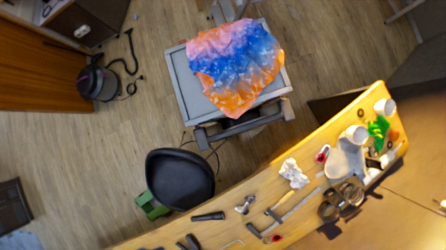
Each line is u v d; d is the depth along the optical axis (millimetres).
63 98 1271
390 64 1836
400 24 1860
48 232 1704
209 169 955
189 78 664
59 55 1279
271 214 702
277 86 665
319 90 1815
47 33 1058
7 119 1760
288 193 715
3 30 598
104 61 1808
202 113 660
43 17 915
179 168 1086
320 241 638
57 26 1075
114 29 1596
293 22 1838
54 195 1737
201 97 662
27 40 866
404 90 1318
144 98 1797
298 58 1824
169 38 1821
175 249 716
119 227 1741
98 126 1782
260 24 673
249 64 644
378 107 692
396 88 1489
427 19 1549
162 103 1797
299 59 1824
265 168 743
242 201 729
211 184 1004
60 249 1696
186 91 662
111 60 1809
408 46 1850
